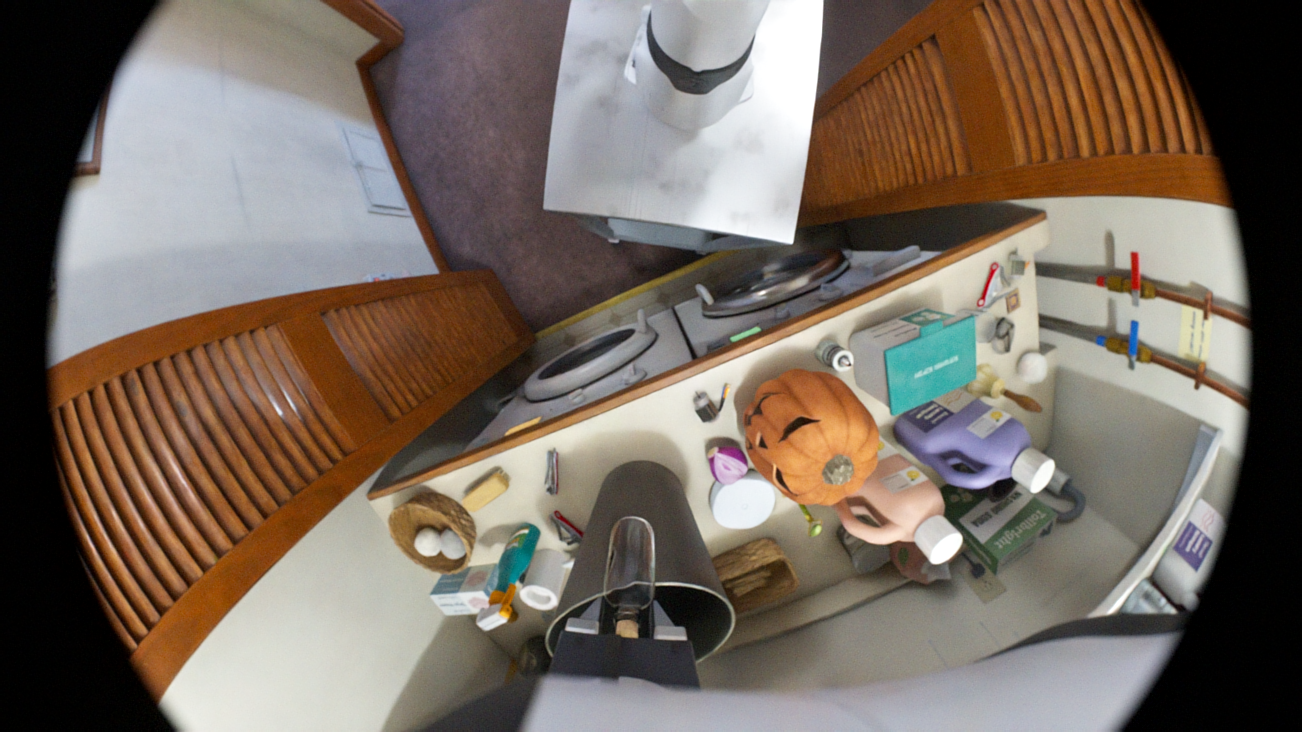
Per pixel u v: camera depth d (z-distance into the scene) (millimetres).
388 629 569
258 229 582
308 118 782
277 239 637
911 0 1022
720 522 632
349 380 560
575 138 450
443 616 723
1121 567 329
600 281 1426
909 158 624
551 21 1120
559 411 738
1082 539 463
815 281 772
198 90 362
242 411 350
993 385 538
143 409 195
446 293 1015
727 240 811
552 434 622
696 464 638
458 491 664
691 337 857
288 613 390
